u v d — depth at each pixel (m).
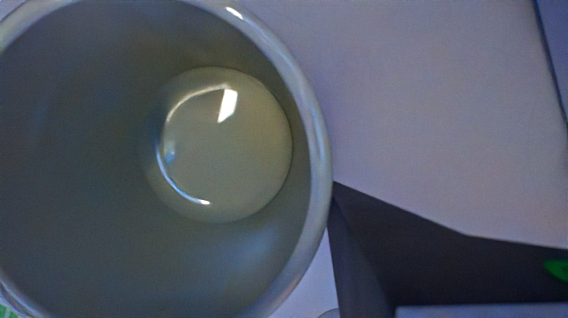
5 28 0.079
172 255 0.126
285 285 0.081
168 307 0.098
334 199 0.083
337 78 0.163
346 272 0.070
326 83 0.164
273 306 0.082
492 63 0.159
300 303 0.175
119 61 0.115
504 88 0.160
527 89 0.160
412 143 0.165
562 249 0.055
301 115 0.078
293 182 0.124
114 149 0.139
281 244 0.097
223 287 0.102
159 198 0.156
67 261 0.100
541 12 0.148
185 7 0.082
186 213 0.158
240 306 0.087
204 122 0.159
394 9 0.159
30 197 0.100
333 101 0.164
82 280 0.099
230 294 0.096
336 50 0.162
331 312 0.138
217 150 0.160
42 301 0.087
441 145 0.164
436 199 0.166
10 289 0.085
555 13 0.141
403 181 0.166
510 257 0.052
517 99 0.160
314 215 0.079
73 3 0.079
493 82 0.160
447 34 0.159
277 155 0.159
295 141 0.130
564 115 0.160
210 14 0.079
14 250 0.090
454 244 0.057
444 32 0.159
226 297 0.095
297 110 0.083
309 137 0.078
